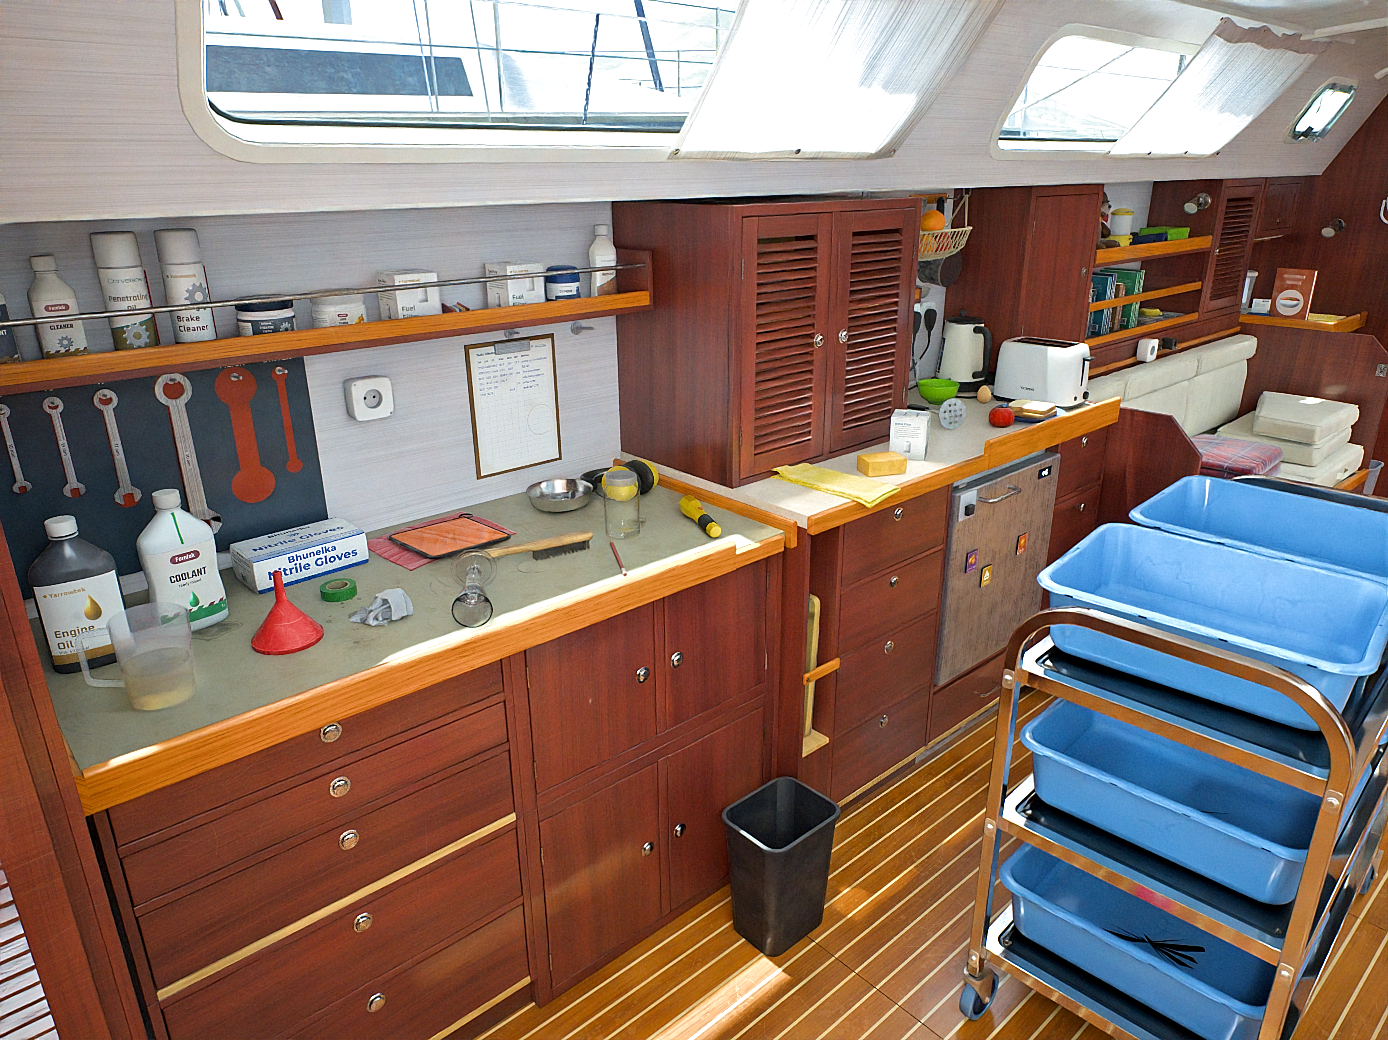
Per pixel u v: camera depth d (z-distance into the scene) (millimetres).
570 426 2276
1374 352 3909
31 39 1072
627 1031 1836
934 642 2442
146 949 1310
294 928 1458
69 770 997
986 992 1830
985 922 1749
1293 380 4155
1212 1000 1552
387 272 1798
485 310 1849
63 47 1096
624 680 1802
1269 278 4568
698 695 1959
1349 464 3880
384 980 1602
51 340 1446
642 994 1917
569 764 1762
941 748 2716
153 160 1244
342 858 1484
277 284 1747
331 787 1437
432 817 1581
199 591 1555
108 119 1177
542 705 1680
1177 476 2718
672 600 1834
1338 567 1632
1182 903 1487
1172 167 3251
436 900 1633
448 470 2085
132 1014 1113
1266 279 4579
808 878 1985
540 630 1584
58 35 1085
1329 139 4035
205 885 1343
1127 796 1579
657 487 2252
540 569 1799
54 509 1587
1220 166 3509
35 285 1422
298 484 1853
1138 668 1529
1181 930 1832
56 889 1005
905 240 2292
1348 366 3989
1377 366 3913
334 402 1875
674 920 2105
